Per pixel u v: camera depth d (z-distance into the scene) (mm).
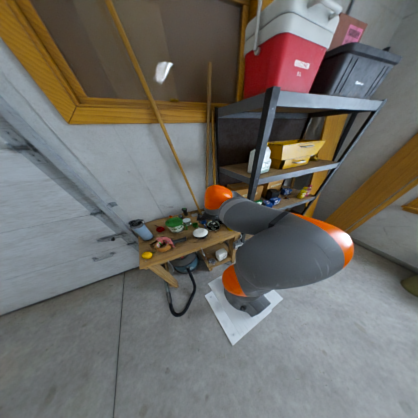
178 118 770
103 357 951
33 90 522
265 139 588
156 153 863
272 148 838
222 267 1550
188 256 1287
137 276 1489
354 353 924
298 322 1084
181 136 857
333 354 924
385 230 1479
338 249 190
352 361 893
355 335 1004
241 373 866
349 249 197
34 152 601
